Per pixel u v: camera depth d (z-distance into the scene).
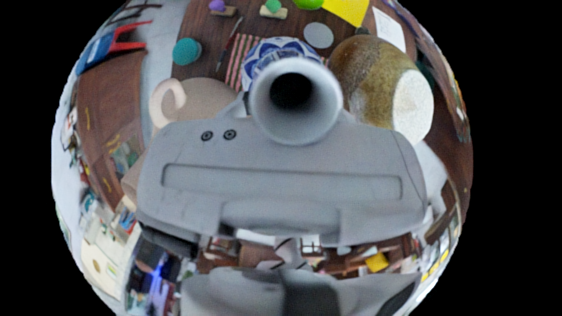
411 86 0.070
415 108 0.080
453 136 0.298
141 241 1.844
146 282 1.620
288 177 0.076
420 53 0.417
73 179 0.448
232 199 0.070
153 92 0.136
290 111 0.093
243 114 0.132
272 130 0.068
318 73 0.052
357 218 0.053
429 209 1.383
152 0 0.347
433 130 0.578
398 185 0.064
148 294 1.528
